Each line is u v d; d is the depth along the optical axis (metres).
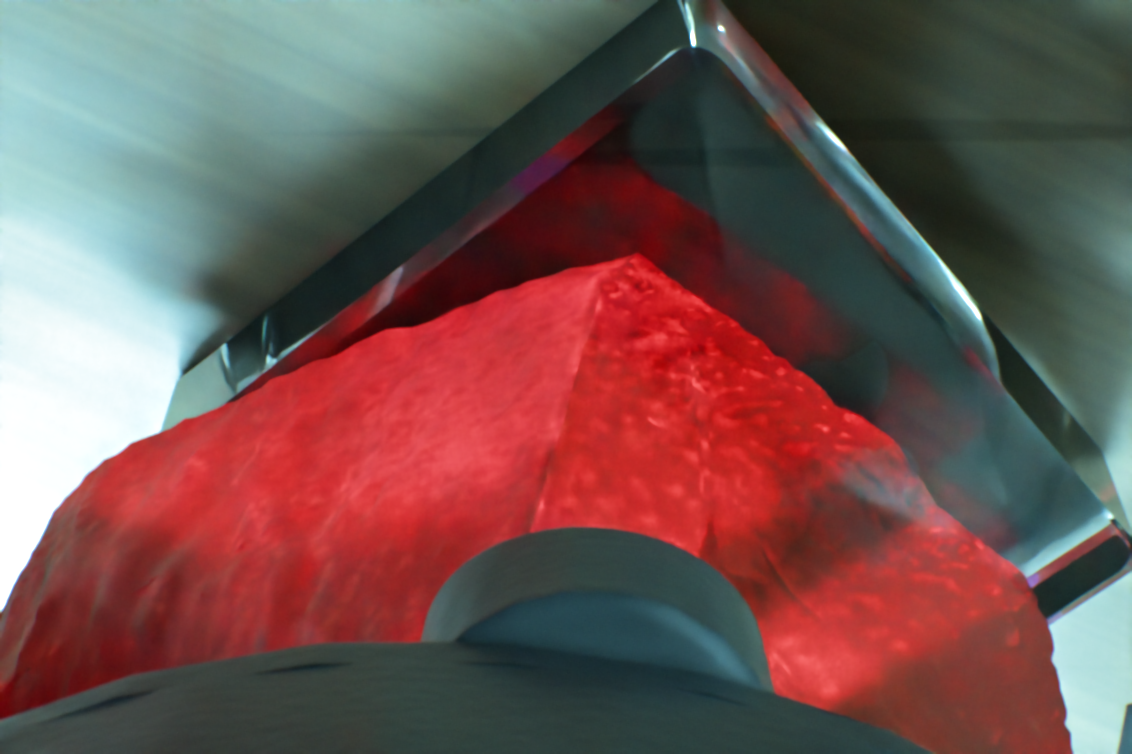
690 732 0.055
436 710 0.055
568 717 0.055
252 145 0.179
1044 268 0.182
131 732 0.056
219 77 0.176
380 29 0.175
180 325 0.185
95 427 0.189
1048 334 0.184
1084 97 0.176
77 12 0.174
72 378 0.187
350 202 0.180
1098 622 0.195
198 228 0.182
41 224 0.182
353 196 0.180
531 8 0.174
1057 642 0.196
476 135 0.178
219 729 0.054
